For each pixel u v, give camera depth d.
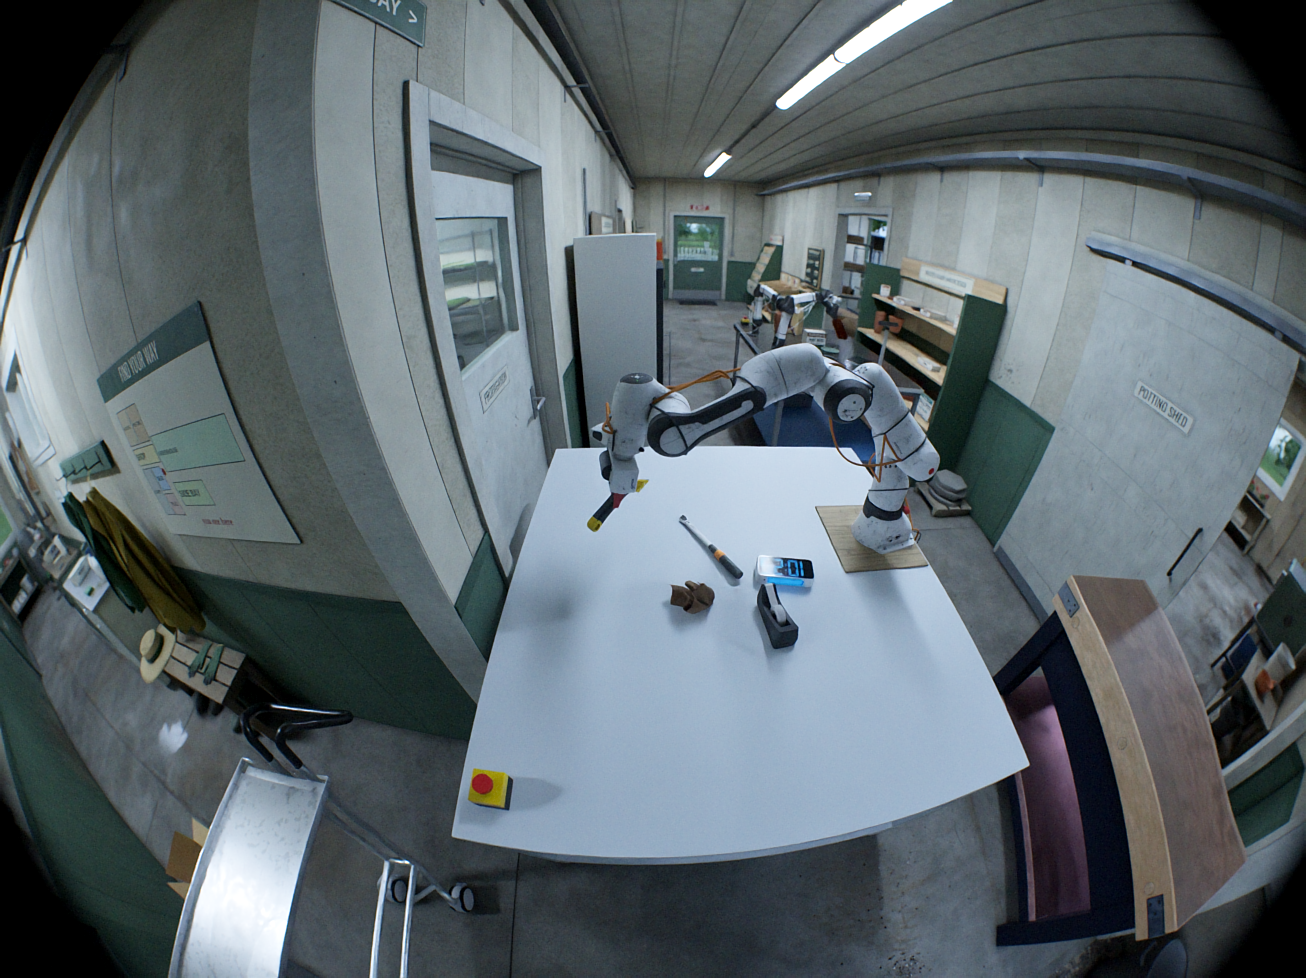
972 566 2.288
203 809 0.730
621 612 1.004
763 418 3.400
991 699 0.734
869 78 1.446
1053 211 1.363
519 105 0.917
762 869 1.083
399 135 0.442
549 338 1.724
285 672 1.226
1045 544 1.862
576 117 1.706
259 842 0.365
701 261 8.675
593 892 1.013
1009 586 2.118
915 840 1.074
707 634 0.953
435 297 0.698
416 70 0.394
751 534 1.239
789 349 0.812
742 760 0.701
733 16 1.022
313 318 0.431
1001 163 1.560
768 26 1.080
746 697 0.816
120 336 0.308
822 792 0.632
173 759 0.827
